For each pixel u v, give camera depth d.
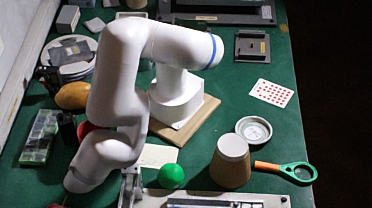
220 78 1.424
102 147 0.896
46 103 1.362
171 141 1.257
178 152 1.240
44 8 1.498
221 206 1.094
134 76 0.885
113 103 0.873
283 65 1.460
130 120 0.910
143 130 0.937
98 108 0.874
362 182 2.063
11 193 1.164
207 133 1.282
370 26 2.769
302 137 1.271
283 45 1.522
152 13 1.642
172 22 1.496
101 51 0.858
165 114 1.266
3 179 1.191
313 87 2.447
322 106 2.359
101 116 0.877
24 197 1.156
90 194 1.158
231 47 1.519
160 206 1.118
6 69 1.286
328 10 2.877
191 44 0.902
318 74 2.511
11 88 1.264
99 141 0.900
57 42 1.485
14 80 1.284
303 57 2.601
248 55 1.457
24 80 1.328
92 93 0.881
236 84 1.407
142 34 0.887
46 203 1.144
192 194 1.139
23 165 1.219
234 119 1.315
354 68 2.538
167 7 1.594
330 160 2.140
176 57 0.907
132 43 0.851
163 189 1.150
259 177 1.187
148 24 0.923
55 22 1.611
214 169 1.159
